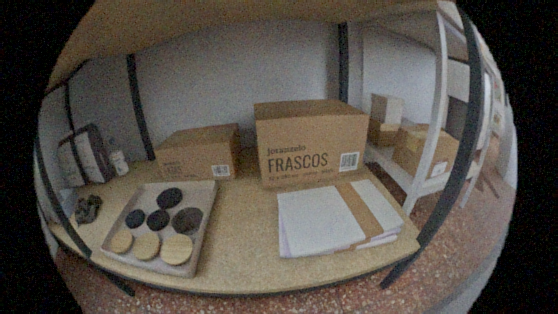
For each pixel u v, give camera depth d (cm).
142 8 16.9
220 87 63.5
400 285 38.2
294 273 27.9
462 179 17.8
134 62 48.7
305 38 56.6
